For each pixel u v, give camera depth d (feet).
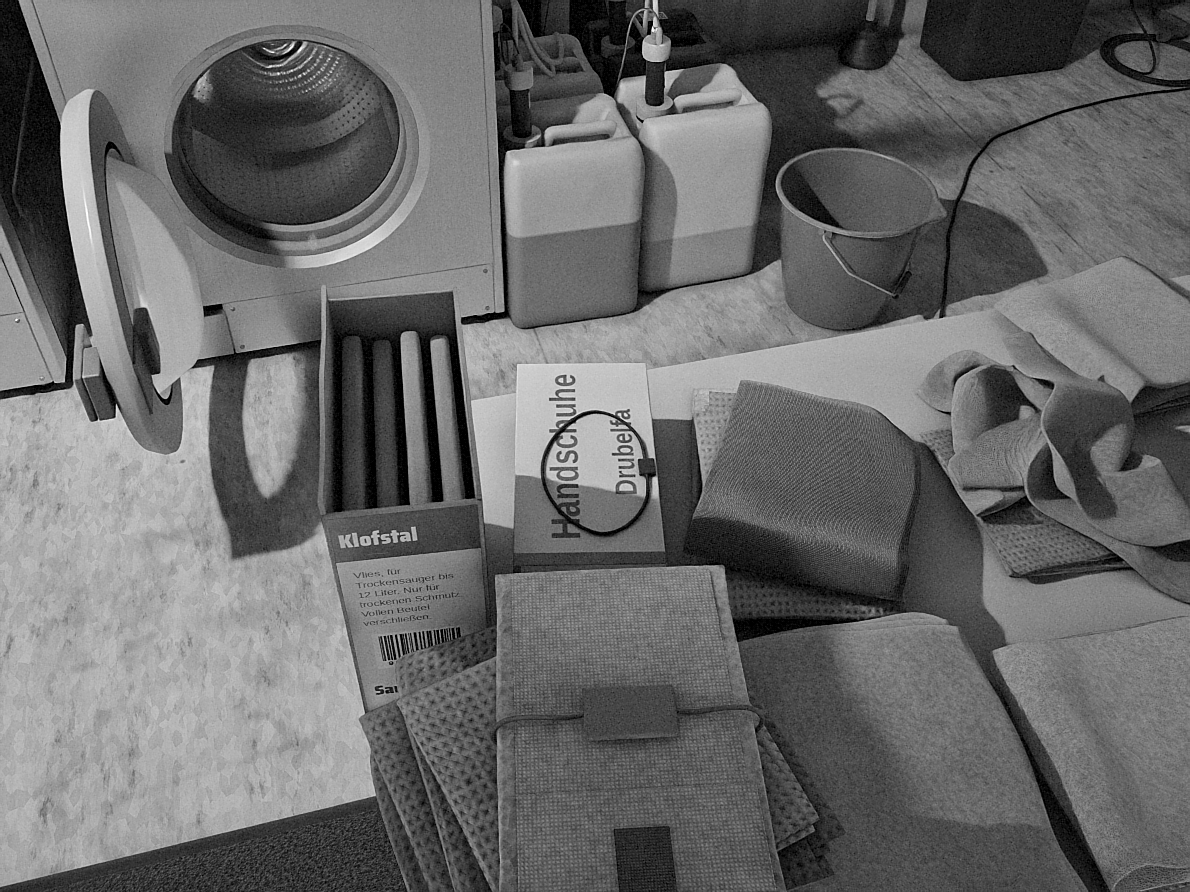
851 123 9.551
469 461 2.704
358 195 7.522
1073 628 3.053
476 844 1.946
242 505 6.378
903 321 7.663
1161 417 3.651
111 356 4.794
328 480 2.291
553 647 2.112
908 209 7.453
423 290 7.199
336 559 2.275
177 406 5.929
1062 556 3.178
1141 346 3.790
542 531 2.964
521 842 1.836
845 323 7.481
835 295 7.269
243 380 7.123
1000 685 2.801
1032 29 9.891
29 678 5.551
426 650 2.312
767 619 2.973
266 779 5.192
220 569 6.052
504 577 2.234
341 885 4.828
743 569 3.023
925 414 3.643
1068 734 2.650
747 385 3.493
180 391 6.150
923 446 3.539
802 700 2.674
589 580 2.226
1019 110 9.761
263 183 7.678
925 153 9.225
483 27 6.110
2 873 4.859
